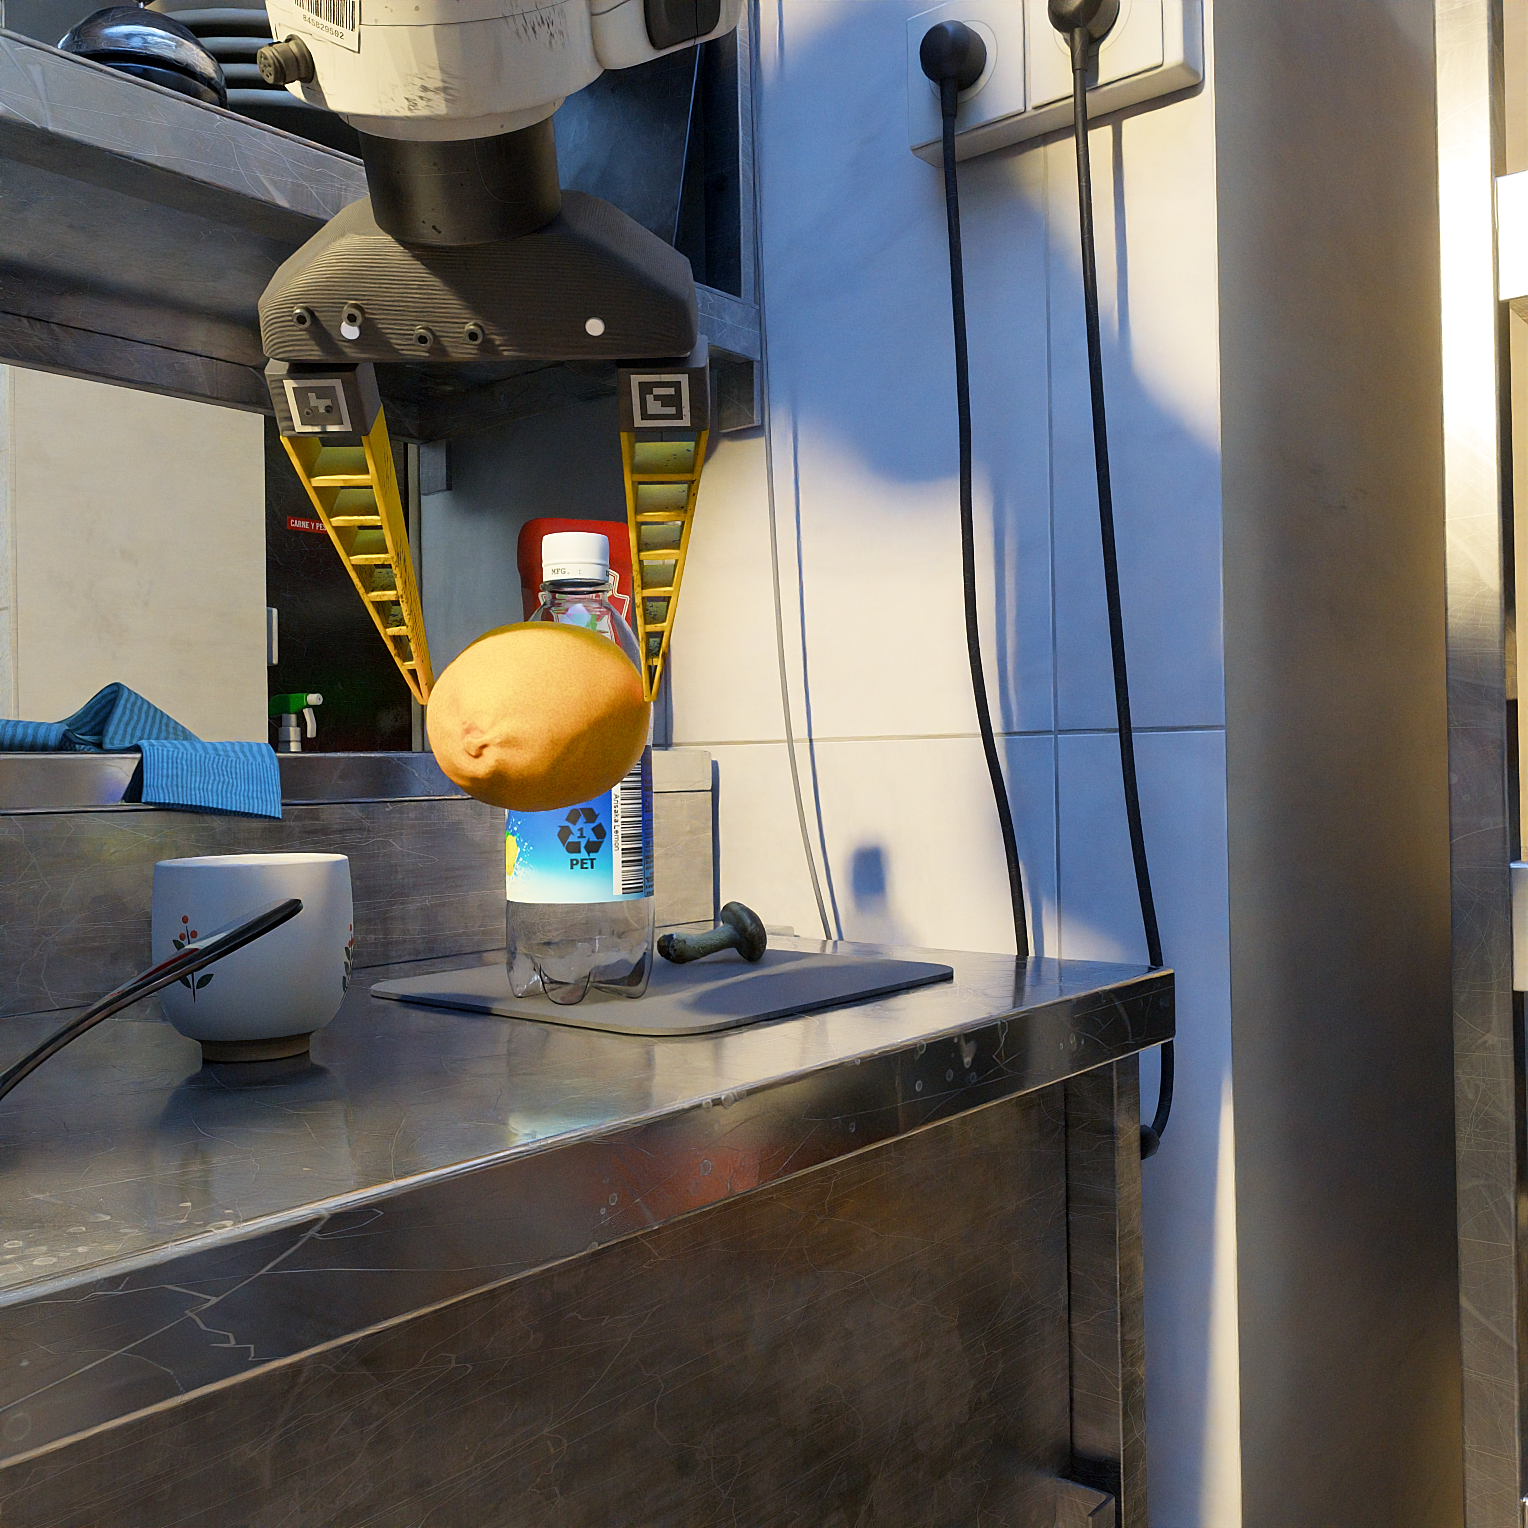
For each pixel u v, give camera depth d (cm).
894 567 97.8
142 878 73.4
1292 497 92.0
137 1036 62.5
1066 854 89.7
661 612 52.1
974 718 93.9
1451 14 78.1
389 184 39.8
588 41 38.0
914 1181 67.5
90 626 192.7
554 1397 50.2
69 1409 32.6
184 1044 60.4
